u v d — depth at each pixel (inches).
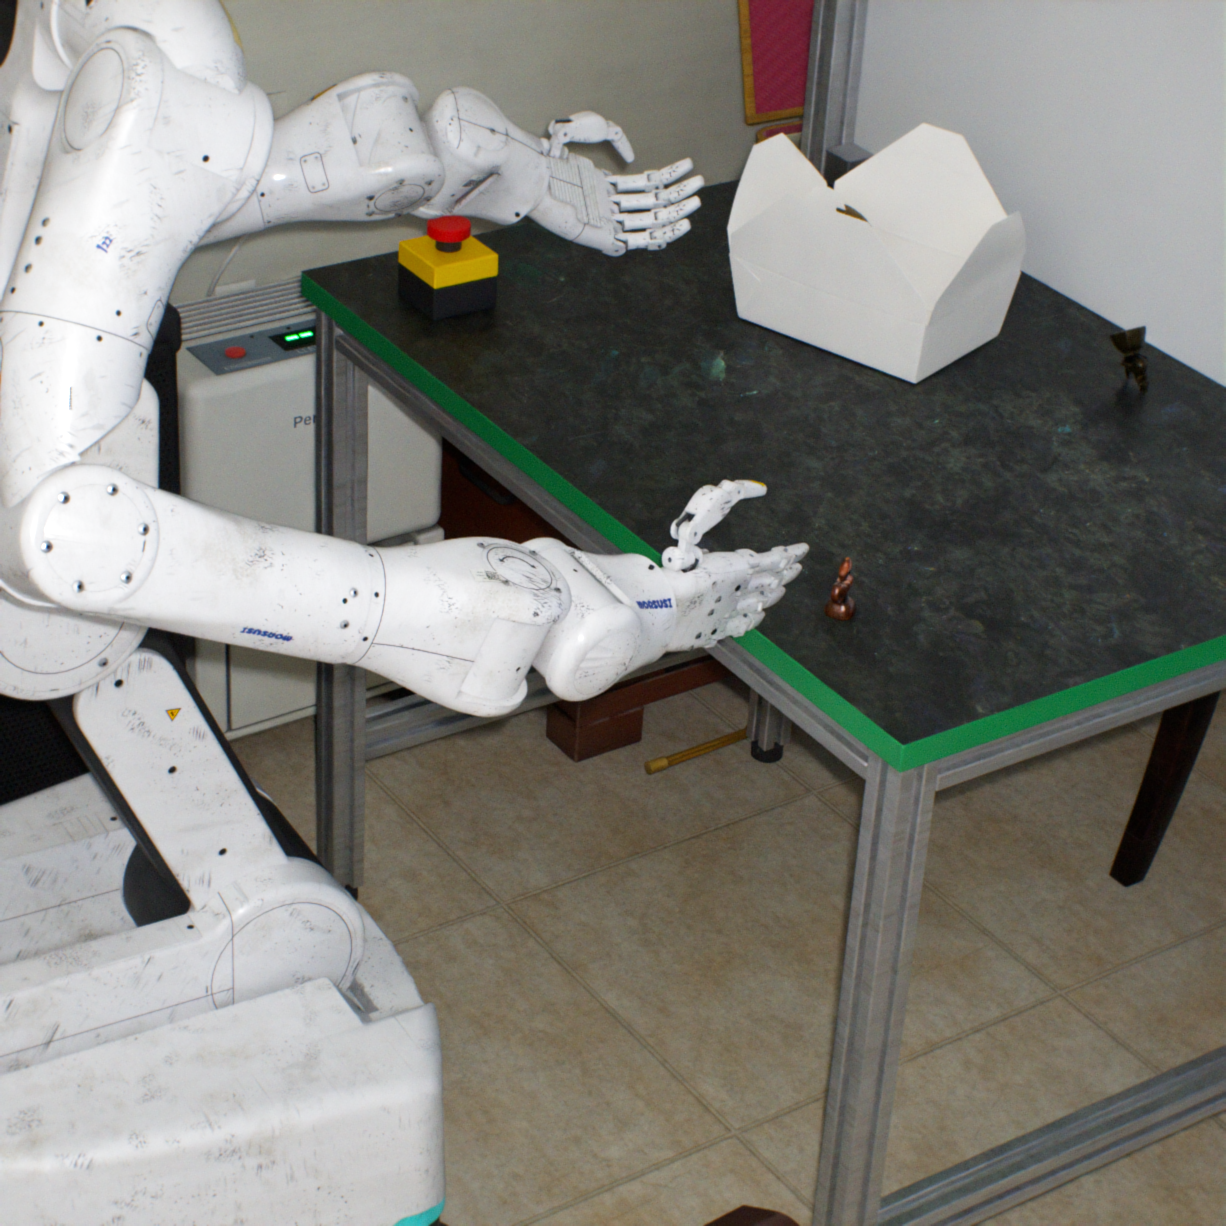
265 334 120.52
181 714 85.50
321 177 87.83
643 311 103.43
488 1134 107.15
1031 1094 110.85
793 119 141.88
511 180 91.55
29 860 91.76
